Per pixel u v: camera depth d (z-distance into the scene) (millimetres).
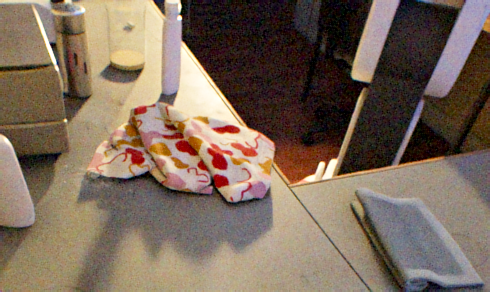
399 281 567
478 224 655
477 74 2392
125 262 564
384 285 566
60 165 685
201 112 818
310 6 3328
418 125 2701
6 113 625
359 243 615
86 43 770
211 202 653
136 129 745
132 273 552
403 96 1016
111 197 645
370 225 632
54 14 732
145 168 672
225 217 633
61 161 692
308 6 3348
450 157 767
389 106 1035
